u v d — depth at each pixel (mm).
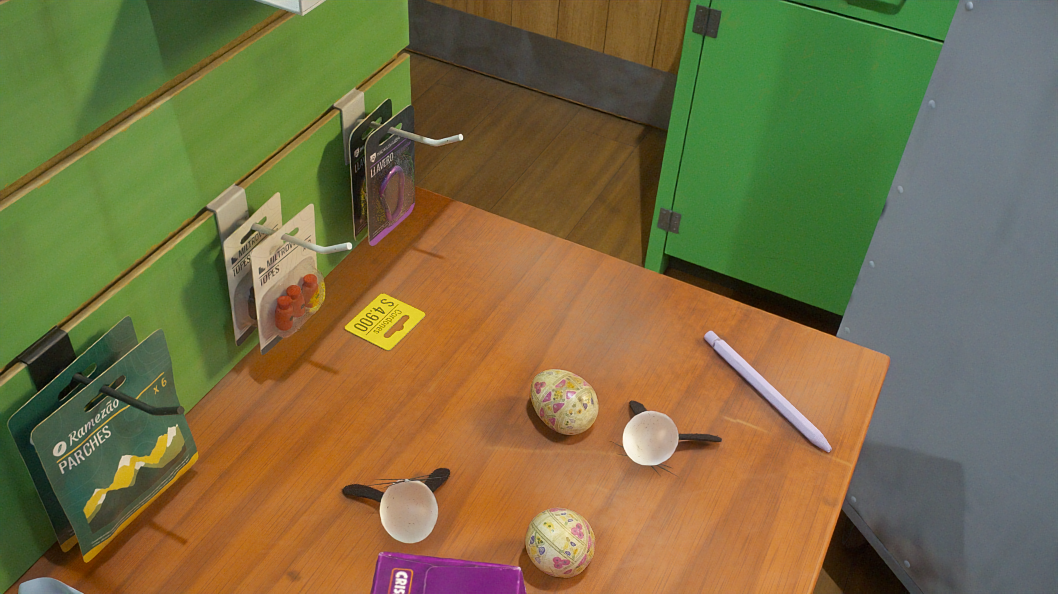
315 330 823
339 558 670
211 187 684
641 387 797
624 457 745
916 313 1237
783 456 754
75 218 581
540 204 2303
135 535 674
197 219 690
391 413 763
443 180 2349
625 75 2489
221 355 765
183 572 656
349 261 887
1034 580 1172
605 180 2384
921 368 1254
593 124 2556
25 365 586
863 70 1644
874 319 1311
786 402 780
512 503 710
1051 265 1037
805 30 1648
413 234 918
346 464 726
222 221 704
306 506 698
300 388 776
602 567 676
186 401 745
